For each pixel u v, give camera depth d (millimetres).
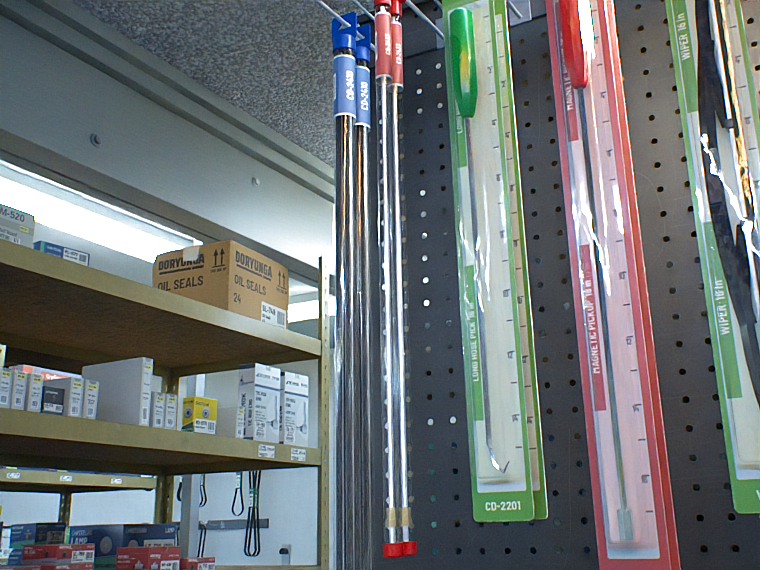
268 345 2505
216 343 2465
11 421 1564
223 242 2312
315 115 2540
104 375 1935
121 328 2266
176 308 1993
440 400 890
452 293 914
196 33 2114
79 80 2044
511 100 782
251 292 2361
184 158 2332
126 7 2005
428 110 989
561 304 852
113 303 2025
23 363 4003
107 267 3917
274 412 2277
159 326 2254
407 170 982
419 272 941
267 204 2638
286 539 5543
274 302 2460
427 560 854
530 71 936
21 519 6759
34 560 1641
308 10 2031
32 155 1967
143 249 3361
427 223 951
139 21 2061
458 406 879
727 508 734
